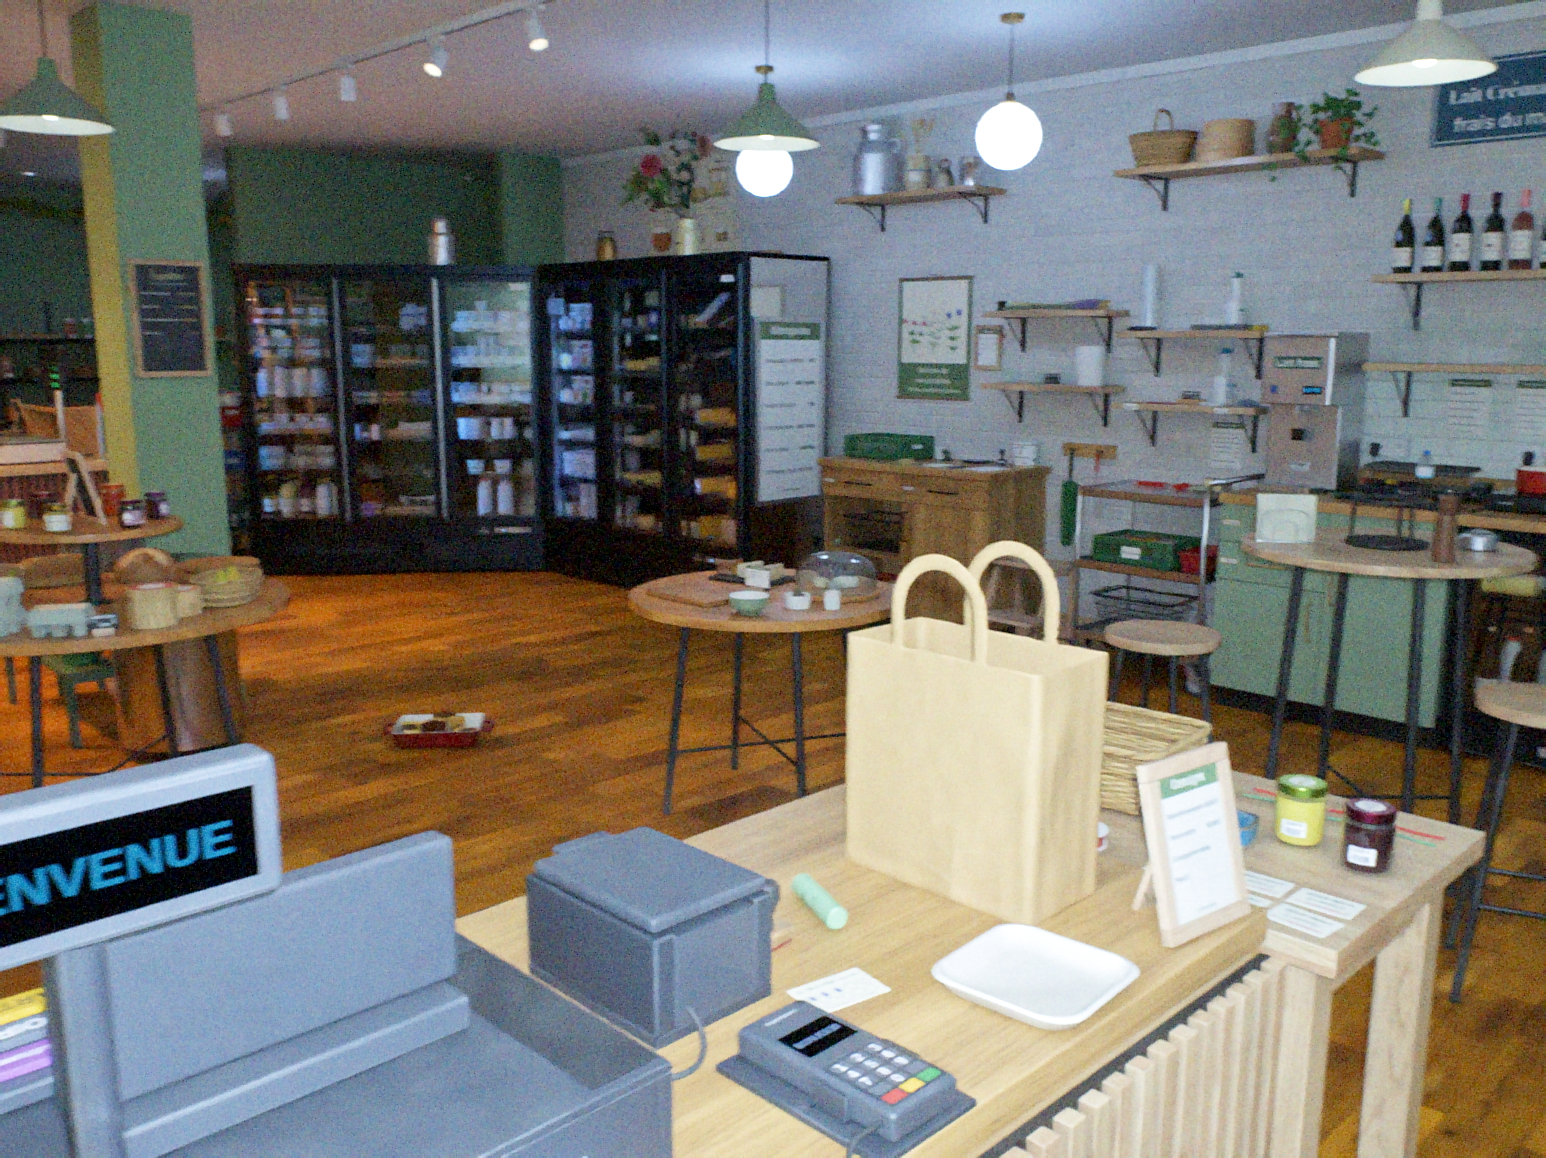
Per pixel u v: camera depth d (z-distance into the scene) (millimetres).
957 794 1427
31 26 5268
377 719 5313
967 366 6911
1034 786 1353
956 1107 1048
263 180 8742
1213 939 1360
